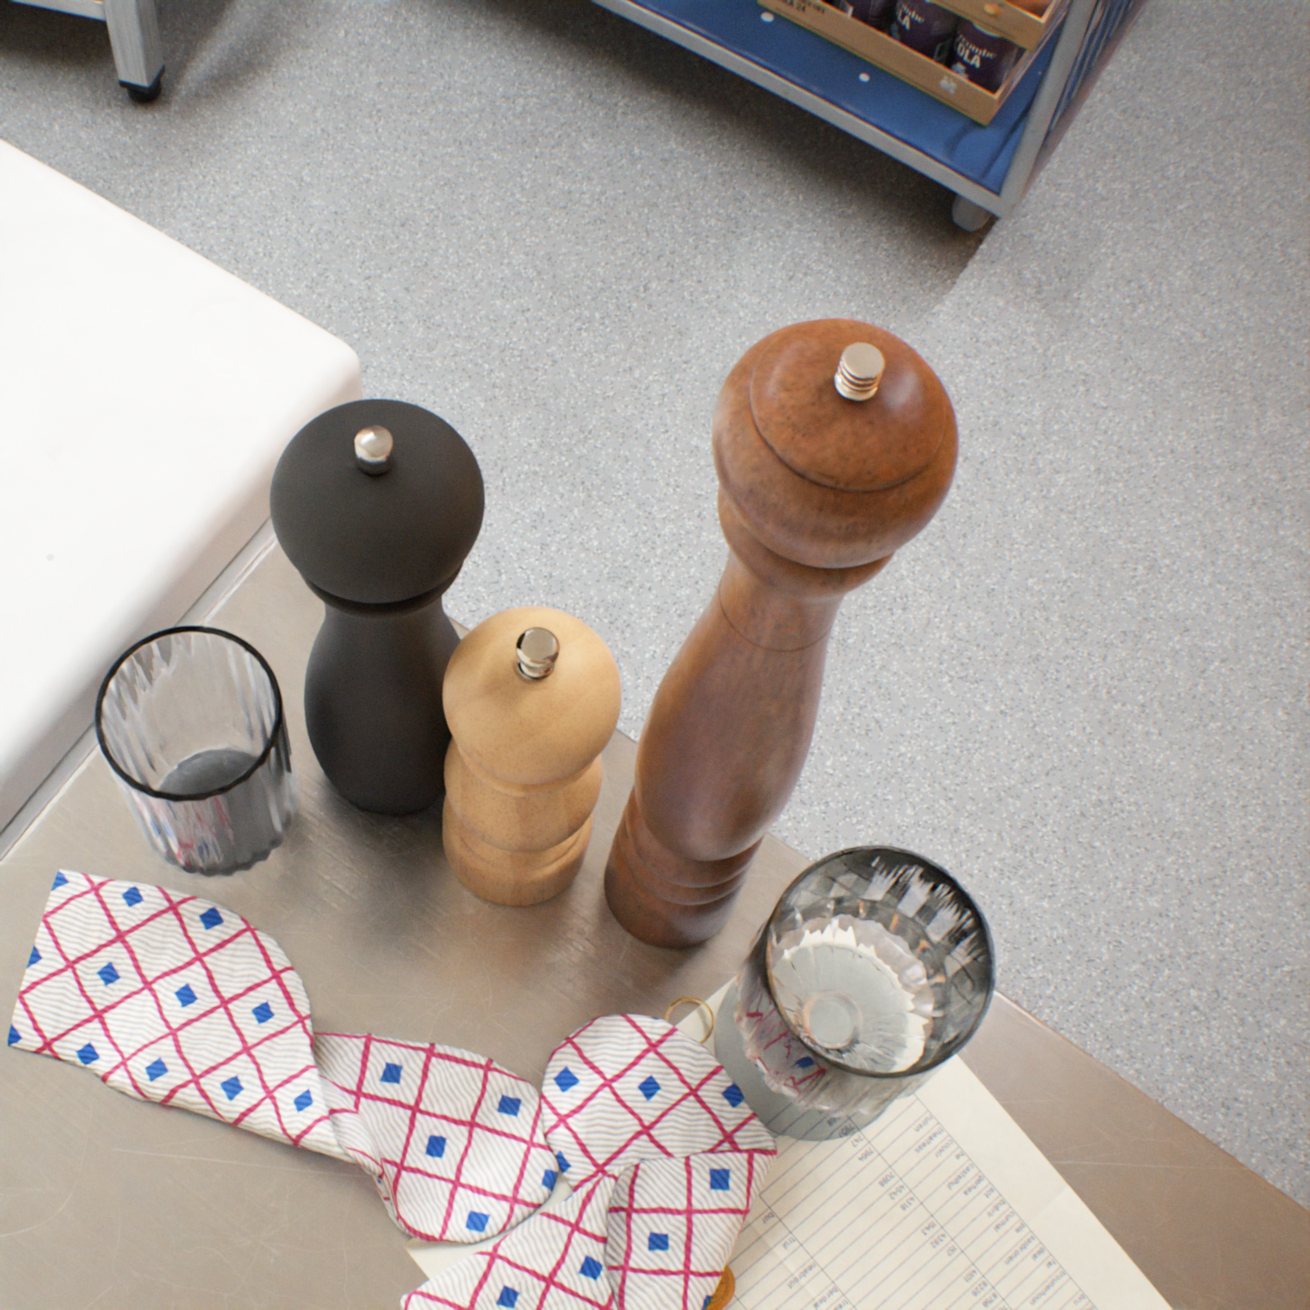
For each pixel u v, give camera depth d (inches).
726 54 70.85
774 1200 27.26
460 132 77.62
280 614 30.59
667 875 25.72
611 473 71.70
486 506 71.21
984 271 75.23
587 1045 27.97
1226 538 70.88
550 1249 26.51
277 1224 27.20
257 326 34.86
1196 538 70.86
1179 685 68.64
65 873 28.94
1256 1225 26.96
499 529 70.87
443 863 29.12
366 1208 27.28
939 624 69.49
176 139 77.62
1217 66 80.07
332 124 77.82
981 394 73.07
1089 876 66.01
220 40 79.67
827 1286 26.80
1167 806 66.93
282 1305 26.78
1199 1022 64.05
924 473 15.79
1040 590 70.01
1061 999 64.43
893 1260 26.92
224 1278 26.92
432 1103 27.67
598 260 75.22
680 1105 27.56
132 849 29.21
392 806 28.57
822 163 77.15
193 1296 26.82
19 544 33.28
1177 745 67.78
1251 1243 26.86
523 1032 28.19
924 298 74.69
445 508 21.39
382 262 75.19
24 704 32.22
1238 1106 62.94
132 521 33.42
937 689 68.57
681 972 28.50
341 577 21.51
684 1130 27.42
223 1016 27.91
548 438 72.25
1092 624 69.51
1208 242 76.12
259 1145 27.61
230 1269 26.96
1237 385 73.47
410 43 79.49
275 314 34.98
